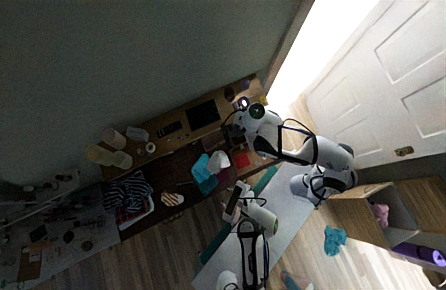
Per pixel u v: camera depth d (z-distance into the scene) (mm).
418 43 1281
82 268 2153
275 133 849
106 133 1031
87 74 699
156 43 717
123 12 569
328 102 2204
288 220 1511
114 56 684
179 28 705
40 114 764
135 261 2177
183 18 676
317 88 2374
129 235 1438
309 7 902
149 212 1453
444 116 1260
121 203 1329
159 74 871
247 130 946
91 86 754
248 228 831
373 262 2223
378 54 1535
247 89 1224
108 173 1098
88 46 611
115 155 1035
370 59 1599
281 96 2649
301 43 2840
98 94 807
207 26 755
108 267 2160
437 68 1226
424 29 1236
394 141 1597
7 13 464
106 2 528
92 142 1108
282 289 1937
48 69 620
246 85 1191
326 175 930
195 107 1183
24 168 1035
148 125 1163
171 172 1544
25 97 672
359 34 1657
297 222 1509
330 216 2322
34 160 1011
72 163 1216
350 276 2187
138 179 1403
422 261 1920
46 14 495
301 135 2534
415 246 1839
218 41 856
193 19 698
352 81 1819
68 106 791
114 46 651
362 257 2232
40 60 585
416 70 1327
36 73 615
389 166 1905
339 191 894
